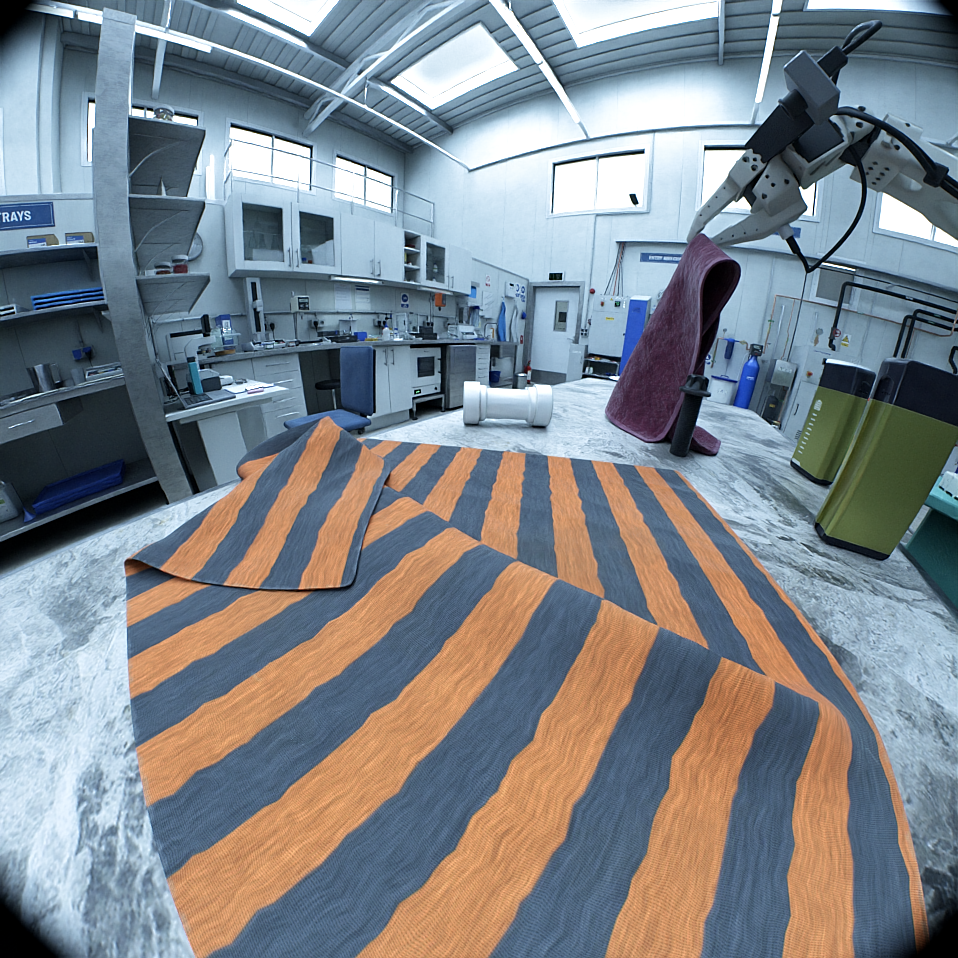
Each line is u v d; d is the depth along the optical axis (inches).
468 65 127.40
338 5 65.70
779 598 3.43
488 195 207.25
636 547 4.74
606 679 2.48
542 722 2.31
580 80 126.95
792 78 2.47
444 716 2.36
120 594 2.85
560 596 3.21
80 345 44.39
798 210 5.13
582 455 8.67
